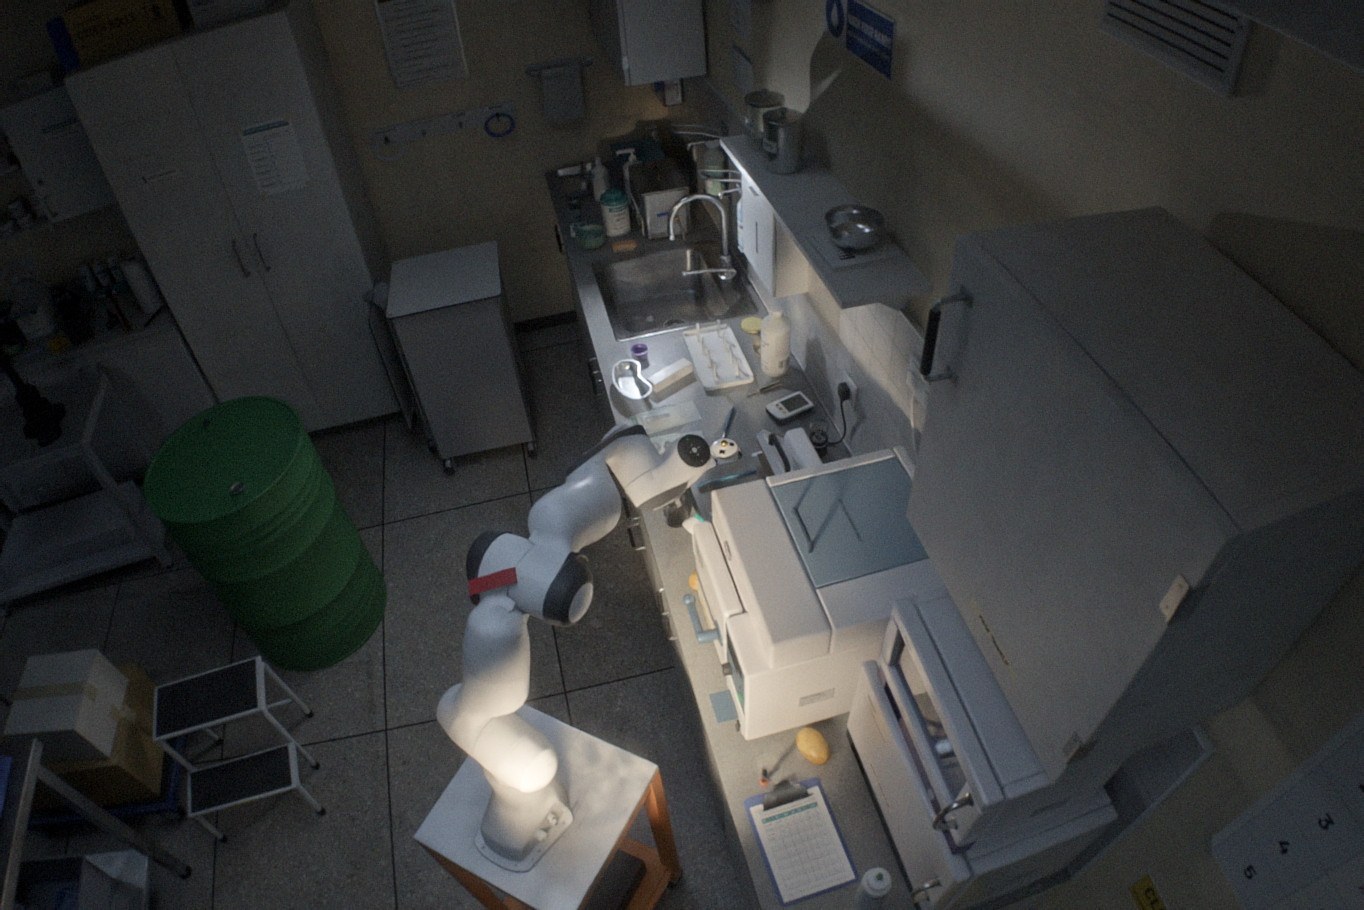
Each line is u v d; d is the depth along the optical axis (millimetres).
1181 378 656
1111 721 755
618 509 1391
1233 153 756
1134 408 636
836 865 1471
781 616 1459
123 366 3184
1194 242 817
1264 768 871
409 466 3659
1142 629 654
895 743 1327
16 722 2063
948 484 1006
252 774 2357
